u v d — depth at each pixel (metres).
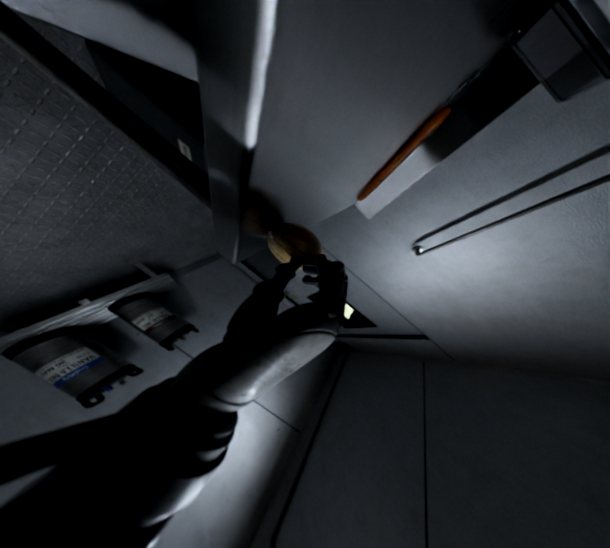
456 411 0.798
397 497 0.702
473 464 0.639
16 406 0.781
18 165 0.446
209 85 0.067
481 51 0.186
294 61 0.060
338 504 0.813
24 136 0.416
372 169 0.308
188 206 0.961
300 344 0.083
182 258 1.372
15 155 0.430
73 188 0.559
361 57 0.079
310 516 0.849
